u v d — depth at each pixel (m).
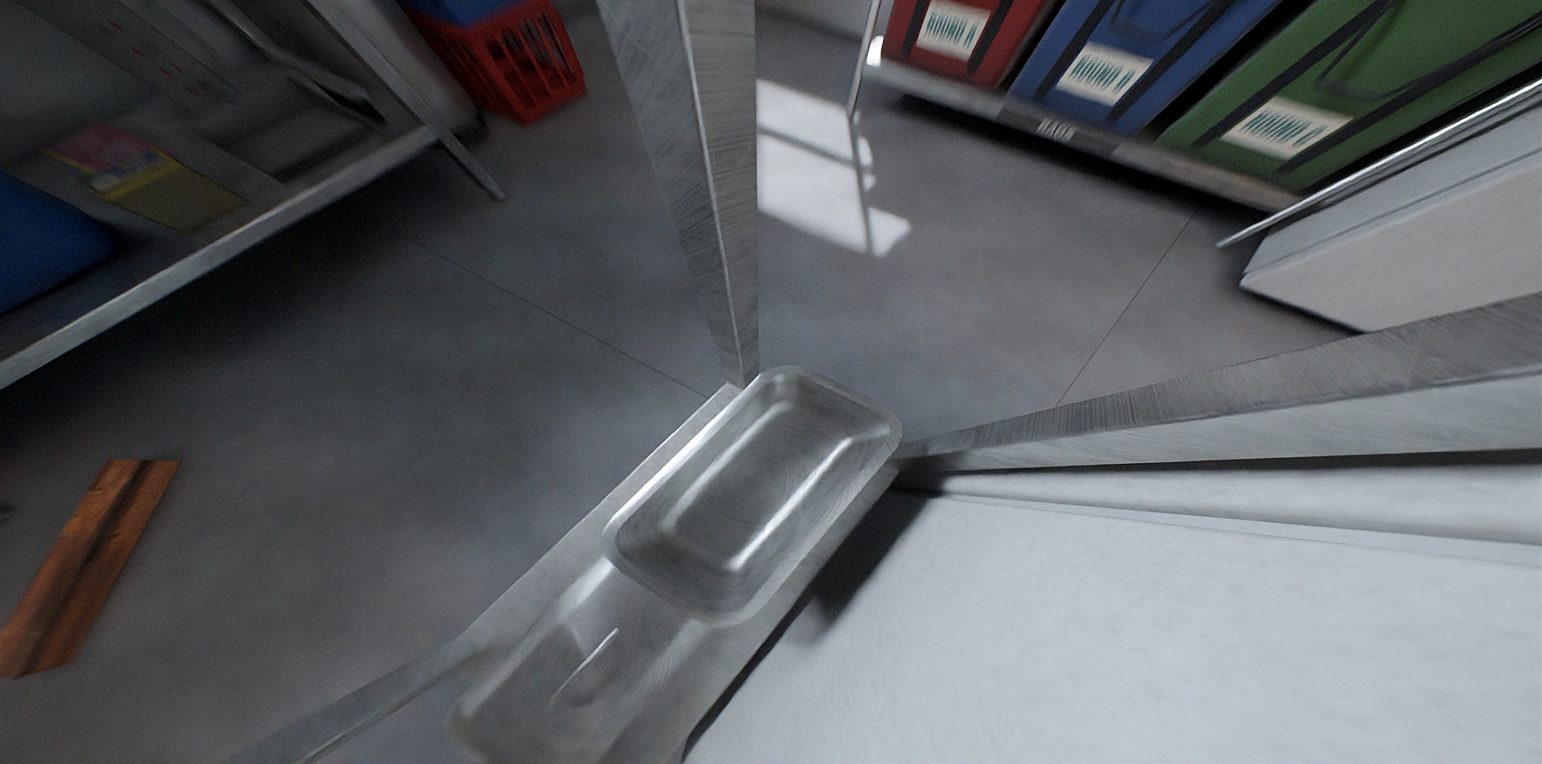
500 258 0.840
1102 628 0.153
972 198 0.896
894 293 0.804
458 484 0.669
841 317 0.785
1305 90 0.606
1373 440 0.106
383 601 0.606
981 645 0.195
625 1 0.100
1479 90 0.533
